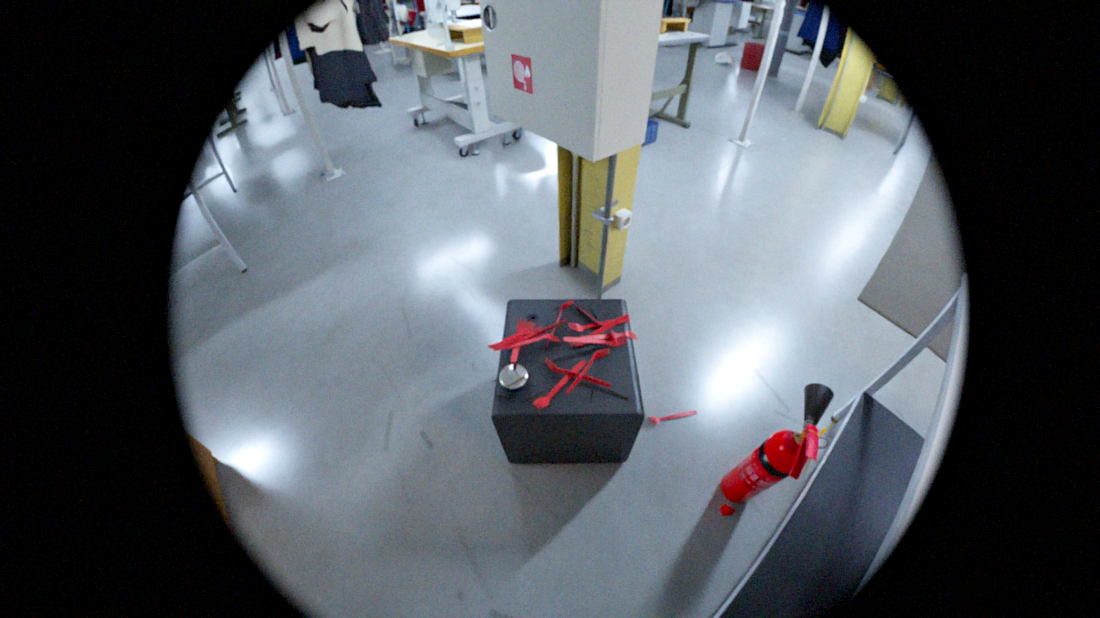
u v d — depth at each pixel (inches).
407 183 96.52
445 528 41.05
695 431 49.54
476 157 106.66
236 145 129.35
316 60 90.06
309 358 57.32
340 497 42.80
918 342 34.90
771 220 85.06
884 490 34.54
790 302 66.39
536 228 81.77
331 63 92.65
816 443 27.99
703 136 119.36
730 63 198.49
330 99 99.84
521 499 43.58
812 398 32.22
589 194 58.45
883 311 64.63
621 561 38.88
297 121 140.23
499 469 46.06
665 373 55.95
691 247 77.29
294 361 56.84
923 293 68.33
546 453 43.56
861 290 68.88
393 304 65.73
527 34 34.42
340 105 102.44
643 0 28.60
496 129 106.57
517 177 97.90
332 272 71.90
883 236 82.46
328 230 82.20
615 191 51.44
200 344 58.66
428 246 77.34
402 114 135.98
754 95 104.94
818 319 63.50
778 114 140.69
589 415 35.21
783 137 122.77
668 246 77.46
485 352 58.55
